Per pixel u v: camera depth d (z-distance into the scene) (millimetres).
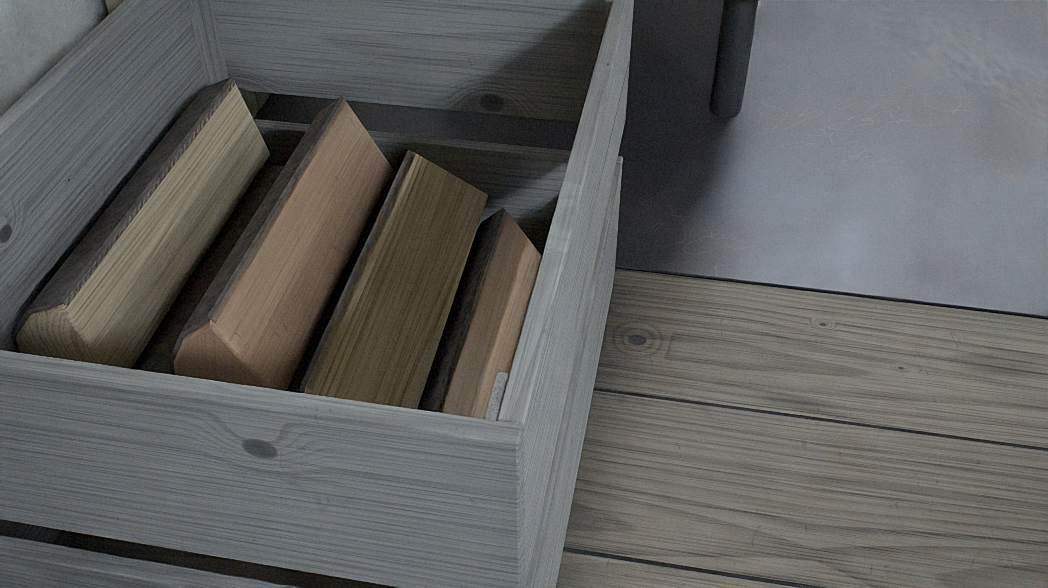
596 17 775
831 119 1158
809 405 837
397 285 702
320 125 753
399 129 1146
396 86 849
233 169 777
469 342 702
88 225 703
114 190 730
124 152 737
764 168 1086
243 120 794
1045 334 898
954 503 762
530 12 782
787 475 783
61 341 623
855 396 844
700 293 940
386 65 838
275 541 508
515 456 428
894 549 732
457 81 835
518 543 470
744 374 863
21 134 620
